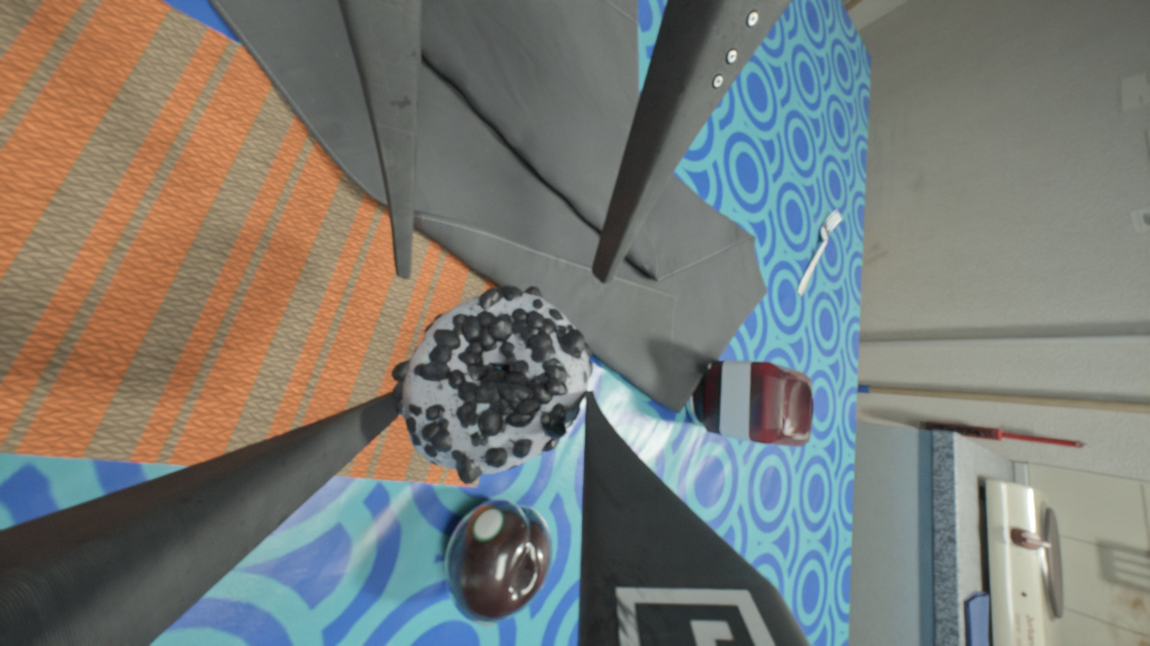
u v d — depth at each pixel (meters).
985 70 1.201
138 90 0.170
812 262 0.565
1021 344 0.950
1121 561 0.776
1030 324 0.969
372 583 0.212
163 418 0.168
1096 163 0.959
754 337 0.465
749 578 0.052
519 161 0.283
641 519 0.066
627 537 0.061
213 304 0.180
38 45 0.155
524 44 0.285
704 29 0.099
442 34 0.237
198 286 0.177
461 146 0.256
